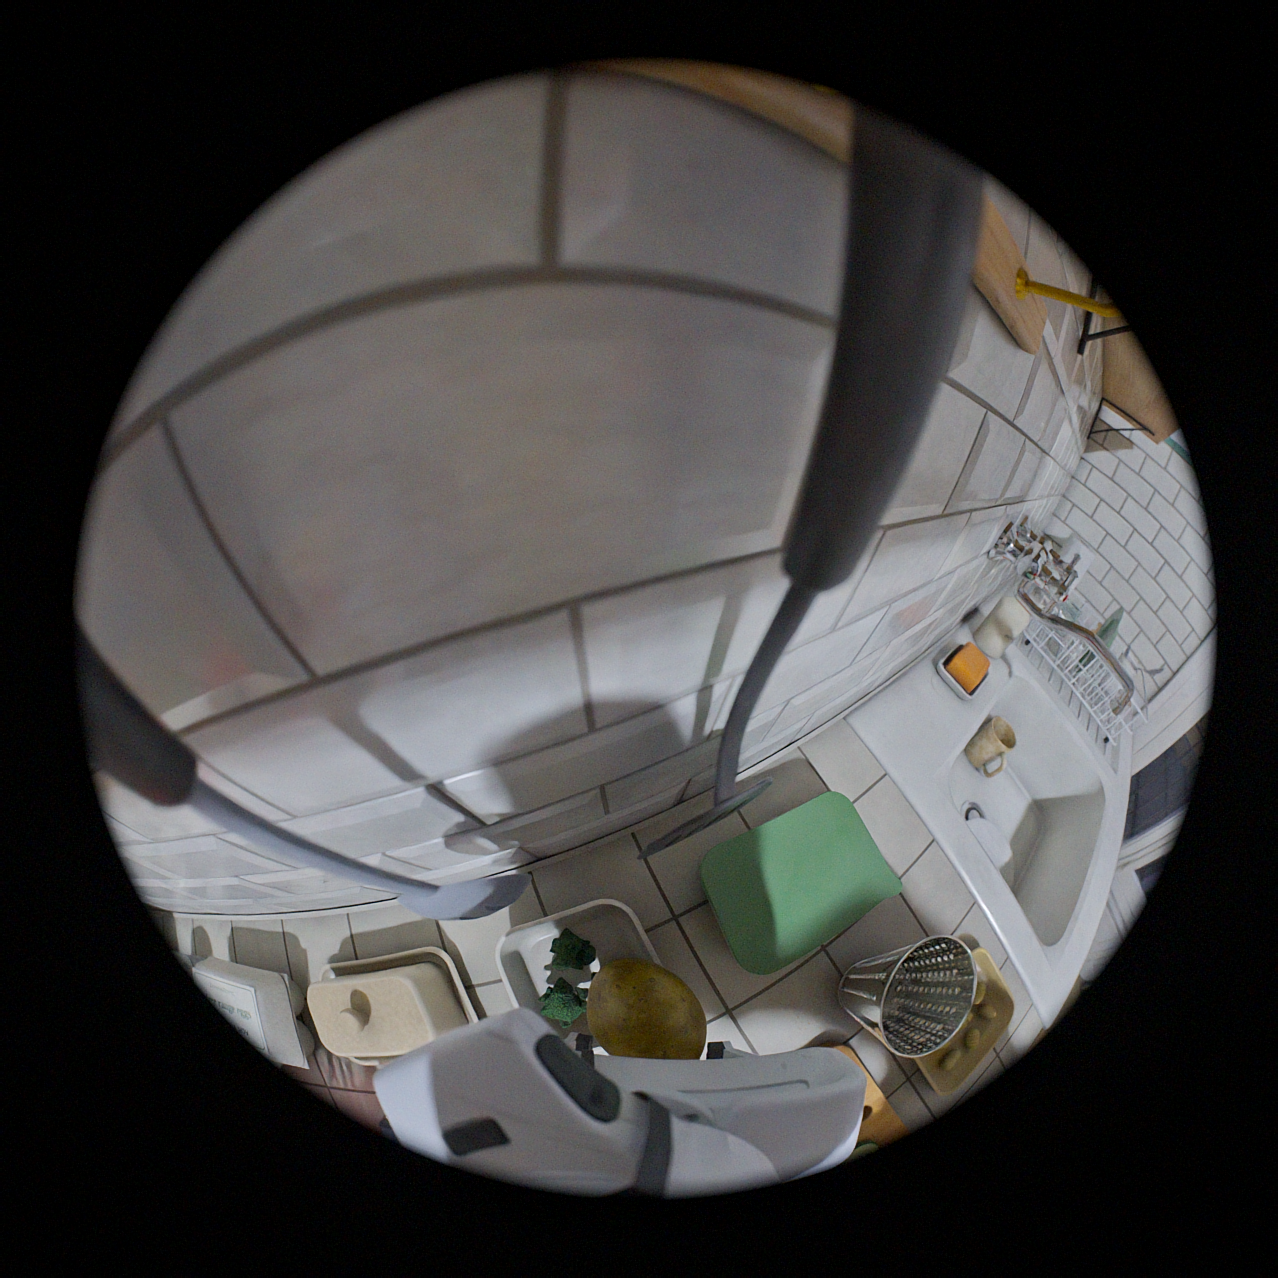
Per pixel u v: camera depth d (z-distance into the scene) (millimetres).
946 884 248
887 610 227
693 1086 71
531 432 56
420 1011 134
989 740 480
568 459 63
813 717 341
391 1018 121
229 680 50
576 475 66
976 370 87
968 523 200
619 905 233
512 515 66
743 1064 87
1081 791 323
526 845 236
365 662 74
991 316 66
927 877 259
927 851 280
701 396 64
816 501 50
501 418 52
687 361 57
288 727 69
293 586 50
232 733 59
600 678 121
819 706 311
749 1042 166
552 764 148
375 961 175
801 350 63
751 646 151
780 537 111
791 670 198
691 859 296
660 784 244
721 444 75
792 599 69
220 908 122
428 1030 124
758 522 99
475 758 119
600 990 146
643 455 69
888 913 240
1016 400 115
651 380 58
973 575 328
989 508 213
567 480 66
